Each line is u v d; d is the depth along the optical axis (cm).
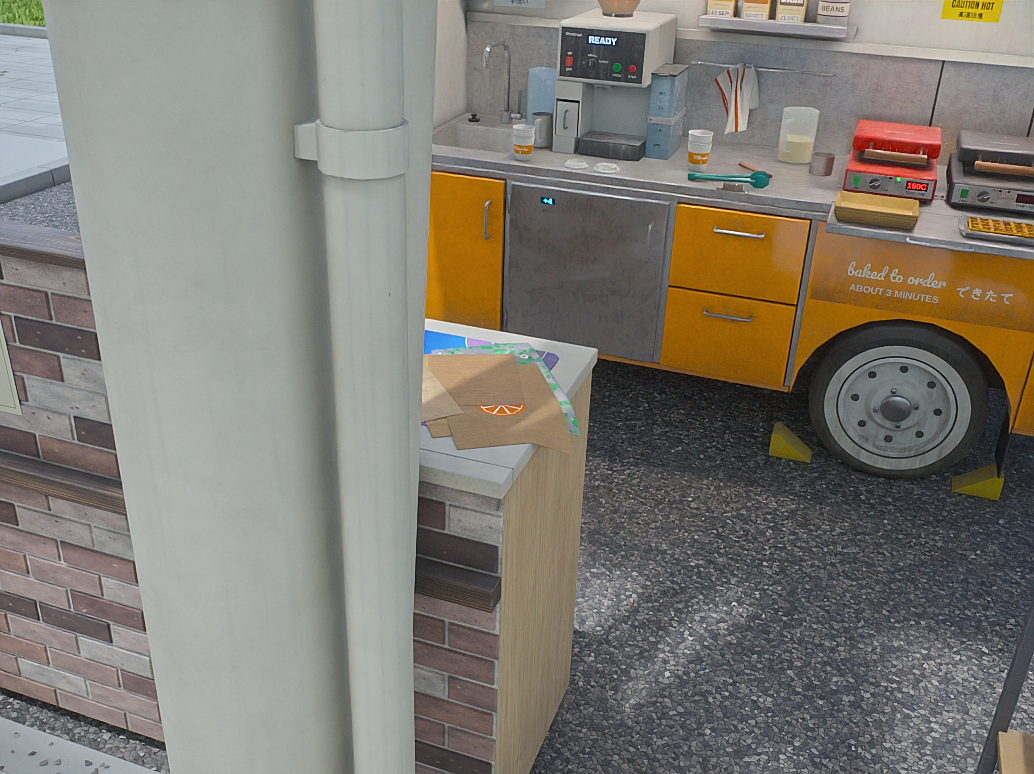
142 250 92.1
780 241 304.3
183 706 118.3
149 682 212.5
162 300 94.0
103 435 186.2
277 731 119.7
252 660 113.9
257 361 98.8
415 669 183.7
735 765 223.9
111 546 198.5
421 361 149.0
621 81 324.9
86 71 86.2
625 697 241.9
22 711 231.2
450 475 159.3
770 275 309.7
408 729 123.5
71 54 86.4
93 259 95.9
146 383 98.6
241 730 118.0
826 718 237.8
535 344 202.9
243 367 98.4
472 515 164.4
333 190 92.4
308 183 97.0
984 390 309.4
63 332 178.8
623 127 346.3
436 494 165.1
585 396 201.9
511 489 163.9
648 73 323.9
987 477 323.1
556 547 201.8
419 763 194.5
